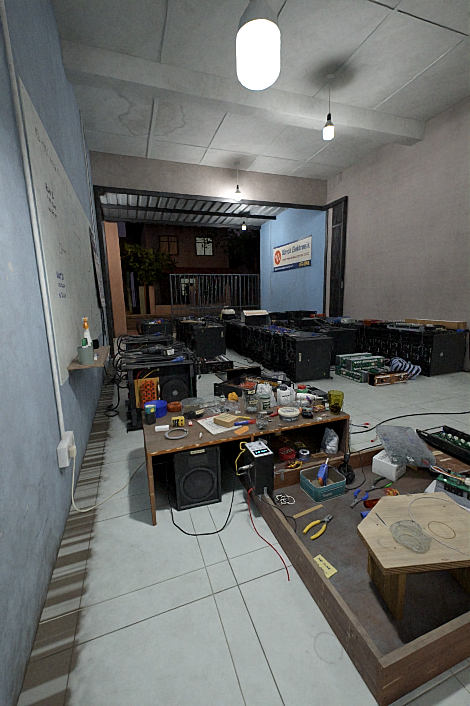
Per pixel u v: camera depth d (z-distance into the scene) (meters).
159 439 1.359
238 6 2.326
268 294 8.622
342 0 2.306
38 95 1.541
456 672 0.791
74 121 3.000
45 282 1.325
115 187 4.652
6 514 0.764
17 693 0.758
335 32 2.577
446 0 2.341
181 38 2.593
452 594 0.947
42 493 1.048
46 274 1.335
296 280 7.160
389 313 4.707
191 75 2.946
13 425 0.850
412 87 3.291
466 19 2.509
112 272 7.426
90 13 2.360
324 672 0.792
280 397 1.733
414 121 3.895
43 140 1.517
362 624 0.866
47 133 1.666
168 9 2.329
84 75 2.703
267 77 0.822
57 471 1.257
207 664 0.814
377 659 0.718
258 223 8.457
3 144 0.976
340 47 2.732
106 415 2.537
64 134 2.272
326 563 1.055
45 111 1.672
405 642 0.822
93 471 1.726
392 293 4.624
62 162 2.061
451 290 3.795
